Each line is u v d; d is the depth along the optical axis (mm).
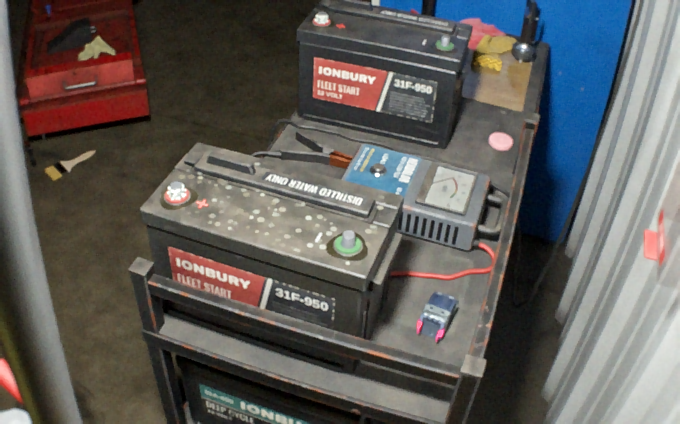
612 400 1089
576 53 1899
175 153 2675
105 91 2525
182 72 3136
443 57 1317
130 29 2910
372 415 994
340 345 926
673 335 798
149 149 2691
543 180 2203
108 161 2628
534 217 2303
